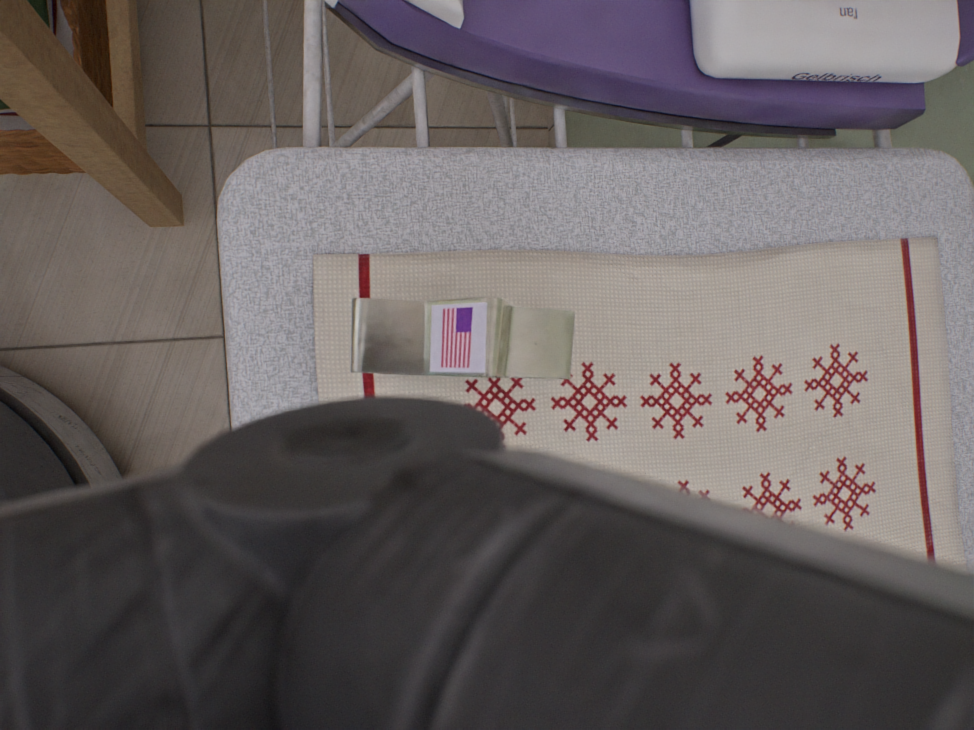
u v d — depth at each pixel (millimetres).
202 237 1107
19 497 783
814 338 342
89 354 1067
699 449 327
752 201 337
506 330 243
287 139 1139
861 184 351
